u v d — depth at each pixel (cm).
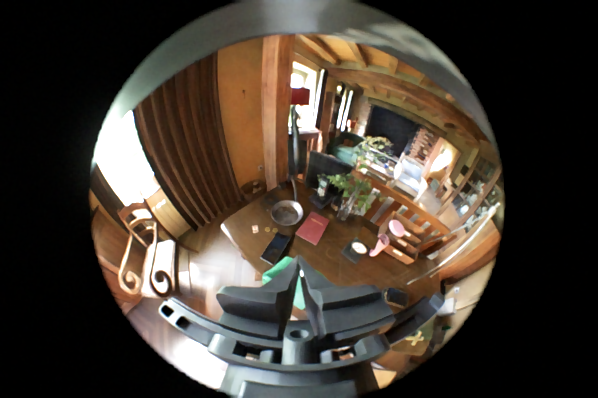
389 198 76.2
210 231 126.0
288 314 5.4
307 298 6.2
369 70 102.9
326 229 56.7
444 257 38.3
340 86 224.7
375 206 84.5
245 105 107.7
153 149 45.0
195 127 71.9
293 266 8.6
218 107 74.0
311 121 224.7
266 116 75.8
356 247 42.7
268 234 52.5
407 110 197.2
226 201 143.4
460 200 85.6
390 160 329.5
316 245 50.1
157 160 52.4
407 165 204.9
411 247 39.2
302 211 61.2
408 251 41.2
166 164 62.8
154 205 69.4
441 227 44.8
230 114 101.1
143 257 52.4
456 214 78.9
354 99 337.0
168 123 48.3
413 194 189.9
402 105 199.0
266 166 110.1
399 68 63.7
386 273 38.6
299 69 136.7
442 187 211.7
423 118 171.8
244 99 101.5
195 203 104.3
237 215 58.6
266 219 58.6
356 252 44.0
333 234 54.7
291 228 56.0
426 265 36.6
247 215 59.3
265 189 174.6
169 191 75.6
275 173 106.8
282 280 6.4
